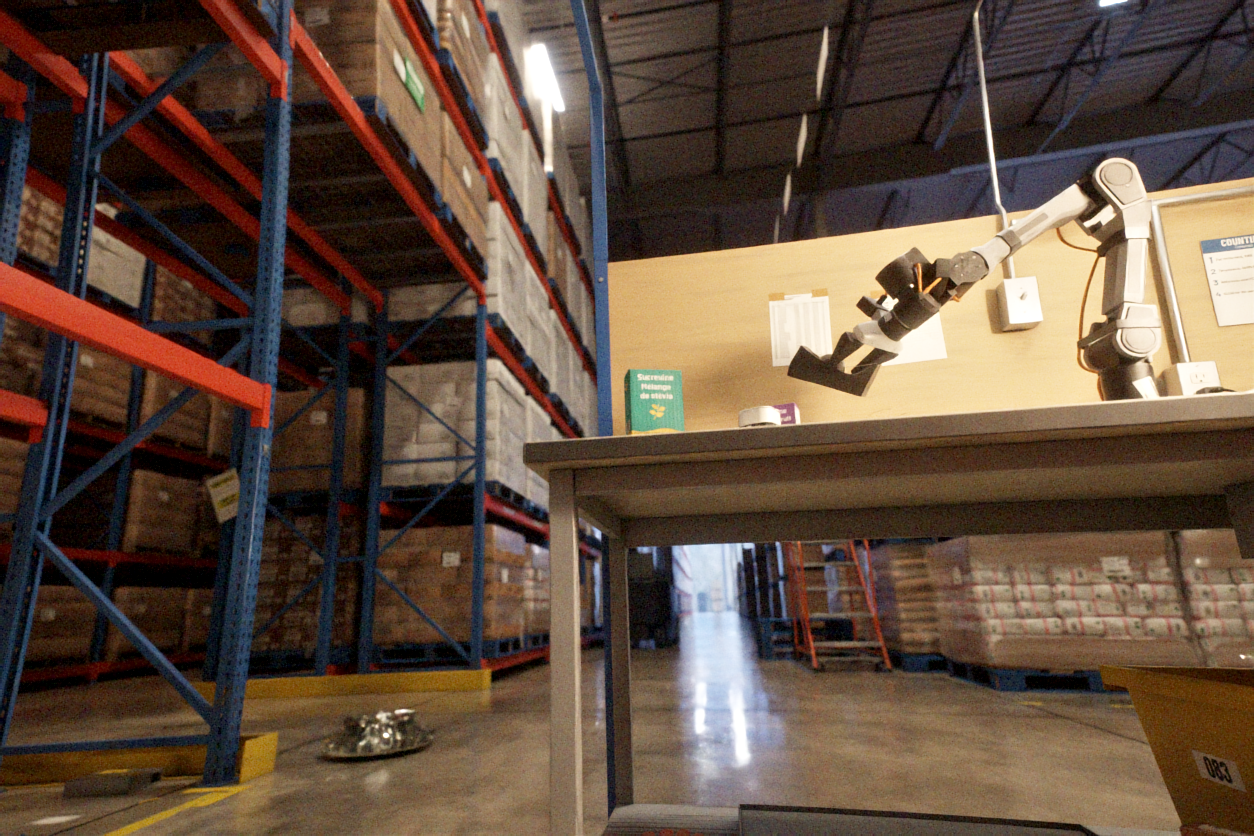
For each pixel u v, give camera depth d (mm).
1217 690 1081
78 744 2933
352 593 6320
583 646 10513
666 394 1083
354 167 5052
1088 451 959
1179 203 1690
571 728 973
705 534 1643
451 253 5689
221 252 6093
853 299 1782
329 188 5255
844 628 7701
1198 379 1571
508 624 6408
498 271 6766
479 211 6512
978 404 1677
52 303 2218
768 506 1534
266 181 3398
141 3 3376
